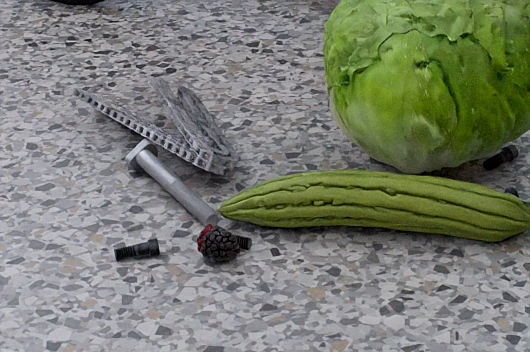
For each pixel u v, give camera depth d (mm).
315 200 841
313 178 845
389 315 775
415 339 754
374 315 775
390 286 802
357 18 875
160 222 874
